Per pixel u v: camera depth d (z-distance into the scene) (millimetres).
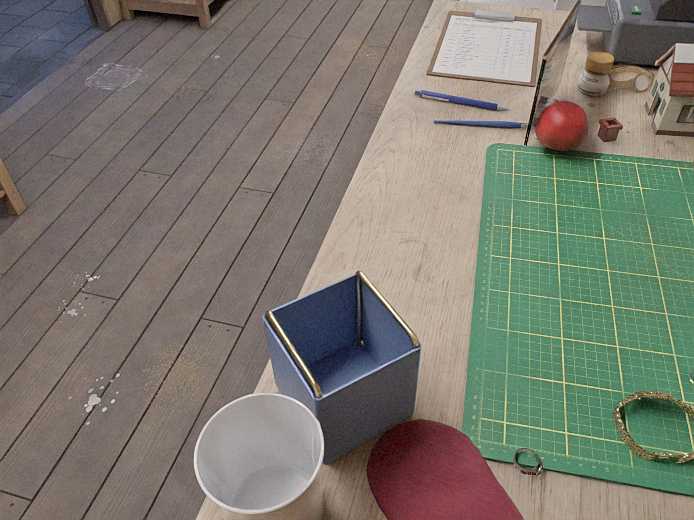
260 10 3281
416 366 464
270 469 479
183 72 2810
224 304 1802
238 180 2224
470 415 514
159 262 1931
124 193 2185
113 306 1809
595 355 555
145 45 3013
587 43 997
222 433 419
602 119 793
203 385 1604
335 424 454
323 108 2567
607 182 733
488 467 481
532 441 496
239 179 2229
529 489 471
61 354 1684
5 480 1428
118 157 2342
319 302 501
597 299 602
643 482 470
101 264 1932
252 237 2007
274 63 2855
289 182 2211
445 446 494
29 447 1486
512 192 723
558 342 566
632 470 477
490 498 465
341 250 663
